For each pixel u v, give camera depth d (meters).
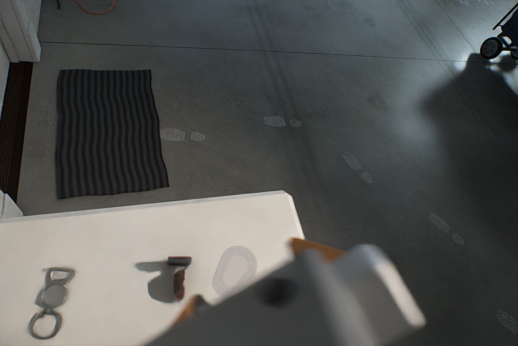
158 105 1.692
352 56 2.339
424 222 1.736
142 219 0.503
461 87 2.494
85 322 0.416
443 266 1.625
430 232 1.712
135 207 0.516
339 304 0.052
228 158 1.634
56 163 1.389
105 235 0.477
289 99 1.954
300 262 0.066
